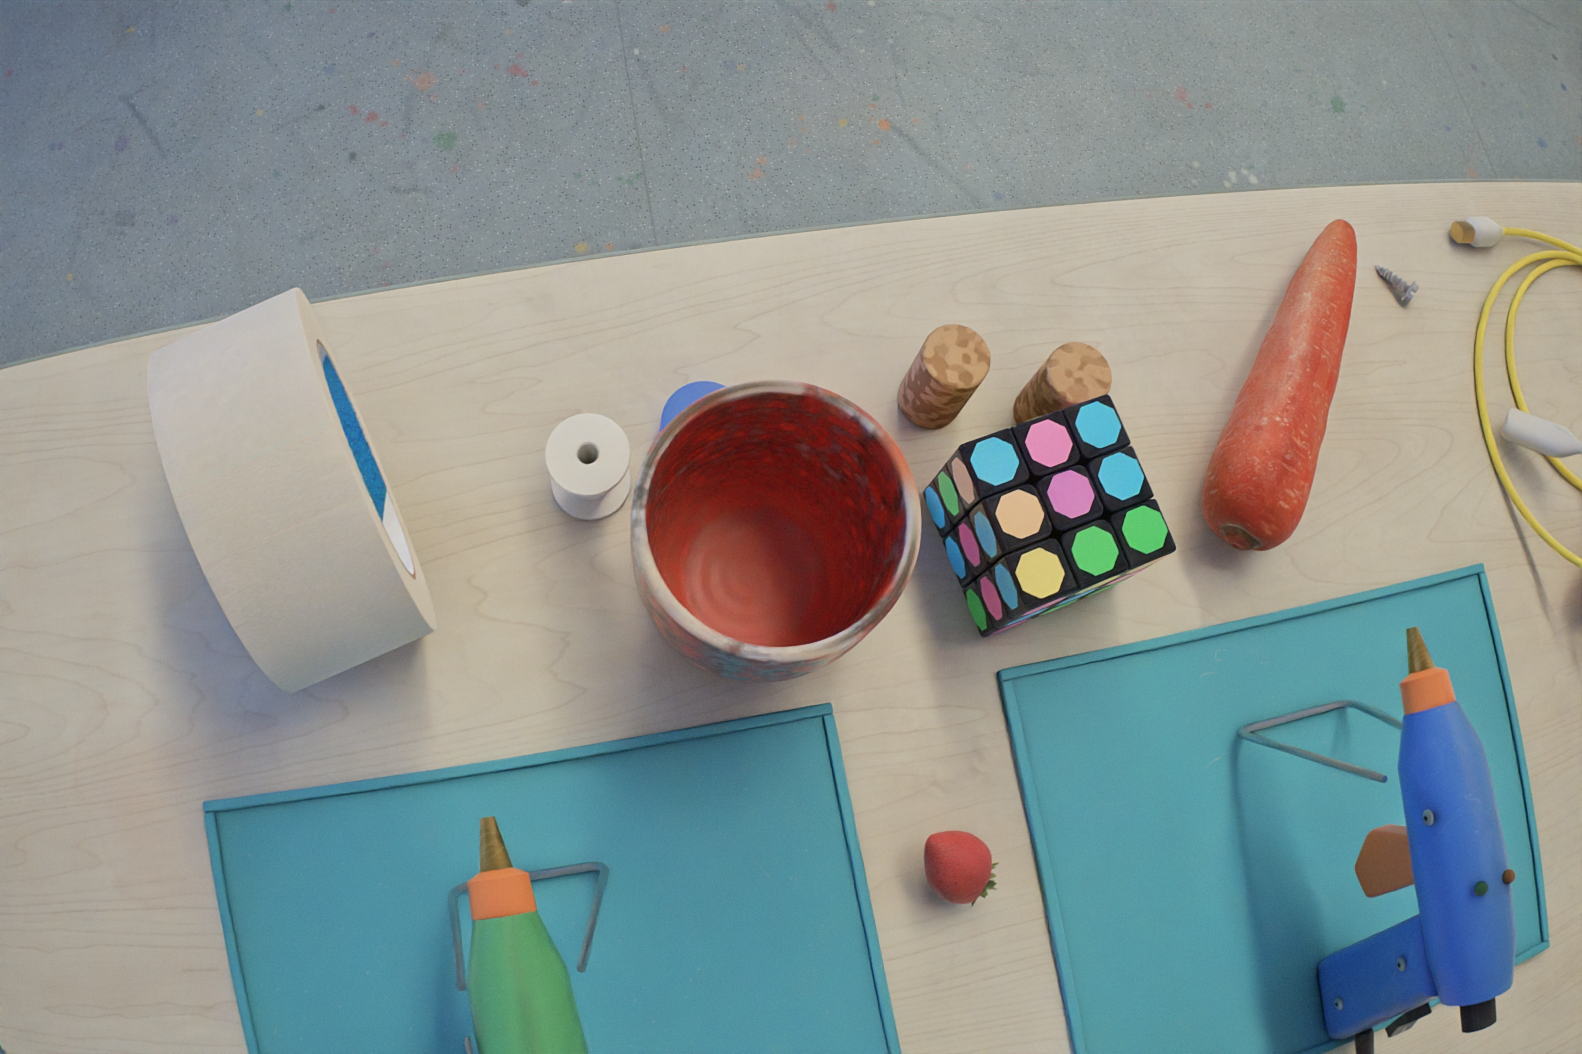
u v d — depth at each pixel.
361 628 0.346
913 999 0.412
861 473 0.388
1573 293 0.528
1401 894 0.440
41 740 0.394
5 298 1.292
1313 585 0.469
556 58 1.454
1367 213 0.519
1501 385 0.506
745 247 0.475
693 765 0.422
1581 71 1.716
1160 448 0.475
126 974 0.378
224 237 1.346
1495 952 0.327
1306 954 0.430
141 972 0.379
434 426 0.443
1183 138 1.537
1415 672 0.363
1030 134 1.506
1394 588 0.469
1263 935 0.430
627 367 0.457
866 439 0.366
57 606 0.407
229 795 0.400
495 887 0.309
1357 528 0.478
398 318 0.451
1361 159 1.572
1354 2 1.653
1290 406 0.443
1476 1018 0.333
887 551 0.381
